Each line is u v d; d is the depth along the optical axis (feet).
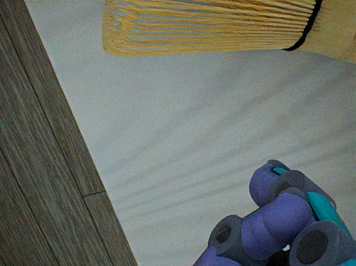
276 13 0.662
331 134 0.894
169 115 0.884
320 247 0.445
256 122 0.887
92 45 0.838
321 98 0.869
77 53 0.844
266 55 0.841
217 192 0.942
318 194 0.504
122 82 0.862
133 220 0.968
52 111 3.919
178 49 0.673
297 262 0.455
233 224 0.502
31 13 0.821
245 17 0.650
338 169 0.920
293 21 0.675
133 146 0.908
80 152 4.051
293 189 0.488
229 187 0.938
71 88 0.867
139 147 0.908
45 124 3.961
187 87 0.864
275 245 0.482
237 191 0.941
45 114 3.929
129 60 0.847
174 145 0.906
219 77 0.857
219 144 0.904
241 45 0.690
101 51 0.842
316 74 0.852
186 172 0.927
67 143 4.022
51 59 0.850
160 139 0.902
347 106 0.874
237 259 0.494
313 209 0.484
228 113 0.881
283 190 0.493
